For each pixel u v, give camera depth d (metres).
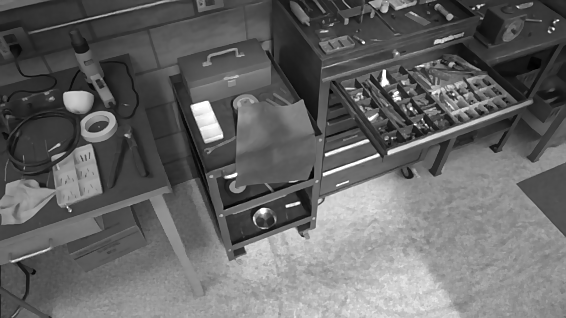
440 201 2.277
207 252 2.103
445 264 2.045
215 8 1.610
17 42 1.405
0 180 1.259
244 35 1.819
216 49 1.711
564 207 2.233
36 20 1.430
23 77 1.559
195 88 1.612
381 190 2.328
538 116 2.407
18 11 1.386
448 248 2.099
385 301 1.934
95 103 1.468
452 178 2.373
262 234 1.895
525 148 2.507
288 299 1.947
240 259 1.994
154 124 1.983
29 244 1.250
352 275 2.017
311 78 1.566
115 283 2.005
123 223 1.985
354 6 1.667
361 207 2.260
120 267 2.057
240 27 1.781
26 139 1.365
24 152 1.329
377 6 1.663
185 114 1.653
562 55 2.786
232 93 1.706
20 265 1.845
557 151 2.489
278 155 1.465
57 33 1.492
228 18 1.727
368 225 2.189
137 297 1.960
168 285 1.996
